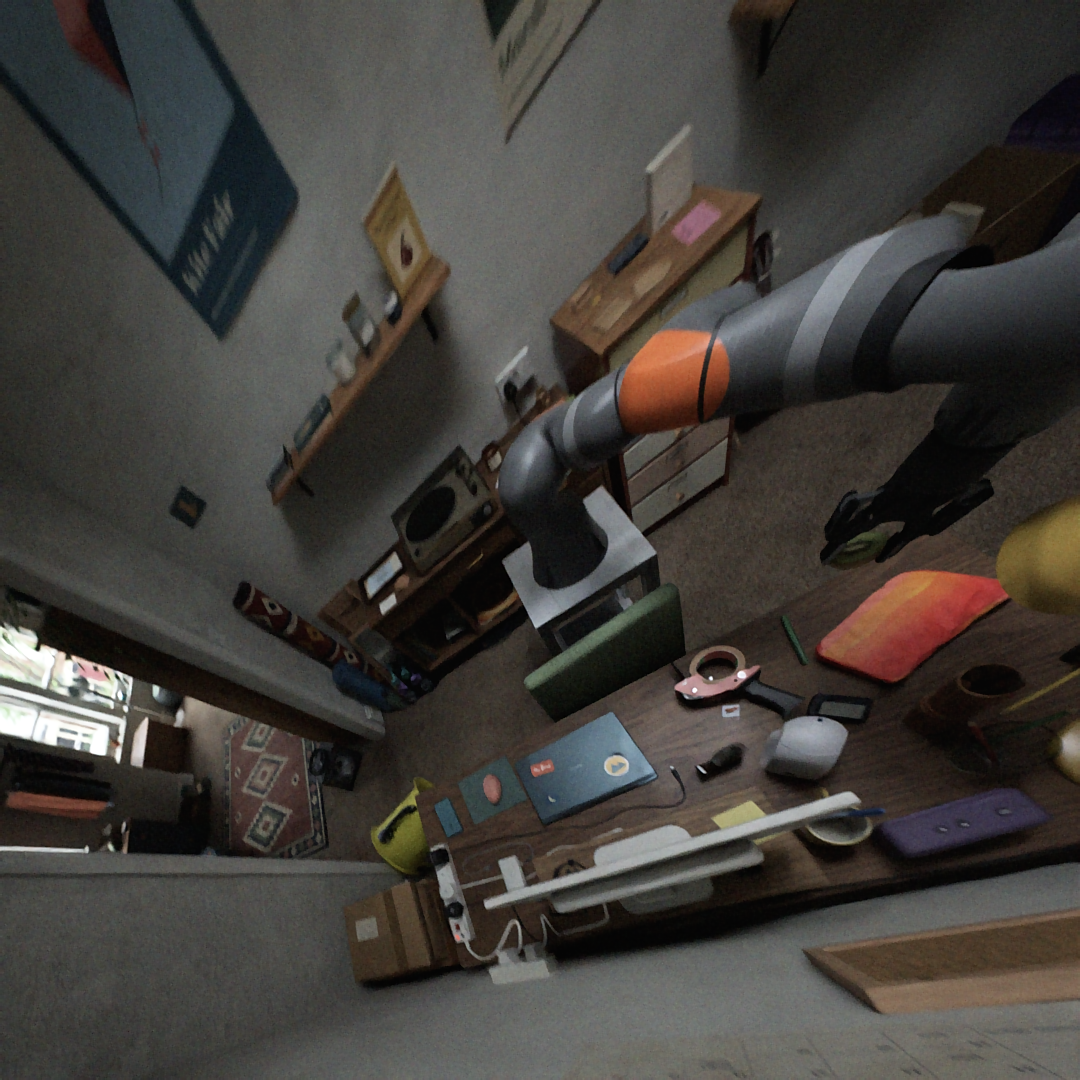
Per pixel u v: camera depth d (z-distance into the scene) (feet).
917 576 2.320
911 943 1.207
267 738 11.999
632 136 3.431
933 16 3.250
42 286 3.416
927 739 2.209
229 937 3.788
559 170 3.501
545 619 4.022
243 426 4.585
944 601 2.221
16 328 3.584
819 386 1.460
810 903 2.783
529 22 2.885
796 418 5.022
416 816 5.890
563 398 4.700
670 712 3.074
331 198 3.359
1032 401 1.150
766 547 4.883
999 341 1.056
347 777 8.810
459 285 3.983
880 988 0.913
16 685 14.030
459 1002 2.473
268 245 3.484
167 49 2.684
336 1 2.676
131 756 15.836
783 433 5.075
